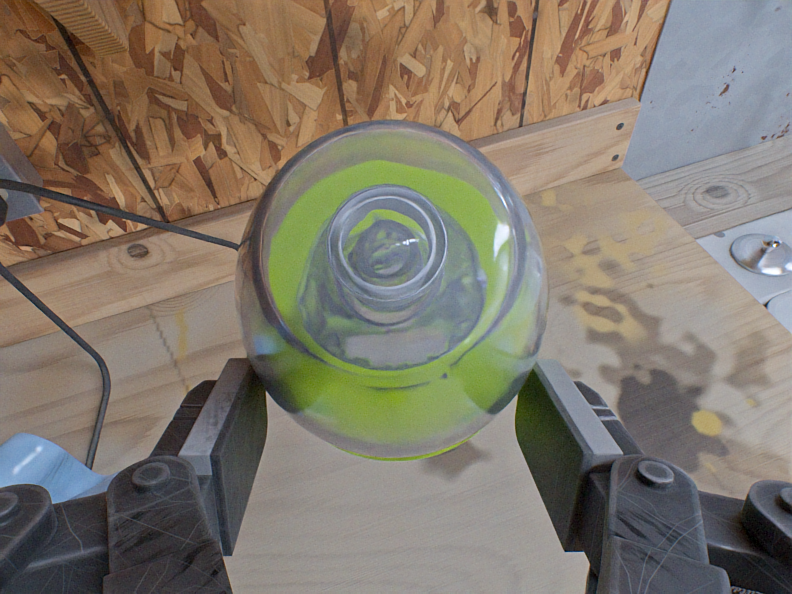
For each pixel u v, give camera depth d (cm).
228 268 59.9
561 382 11.0
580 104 61.4
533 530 42.2
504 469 45.5
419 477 45.6
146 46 42.7
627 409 48.0
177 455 9.1
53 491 44.2
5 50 39.8
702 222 67.8
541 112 60.4
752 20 59.9
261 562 42.3
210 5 42.0
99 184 49.9
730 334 52.0
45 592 7.2
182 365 54.8
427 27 48.9
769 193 70.2
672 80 62.6
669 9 55.4
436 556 41.6
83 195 50.2
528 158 62.3
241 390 10.4
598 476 8.9
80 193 50.0
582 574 40.0
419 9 47.5
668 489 7.9
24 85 41.9
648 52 59.0
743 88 67.4
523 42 53.2
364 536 43.0
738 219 67.7
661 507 7.5
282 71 47.6
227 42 44.4
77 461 45.6
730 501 8.4
